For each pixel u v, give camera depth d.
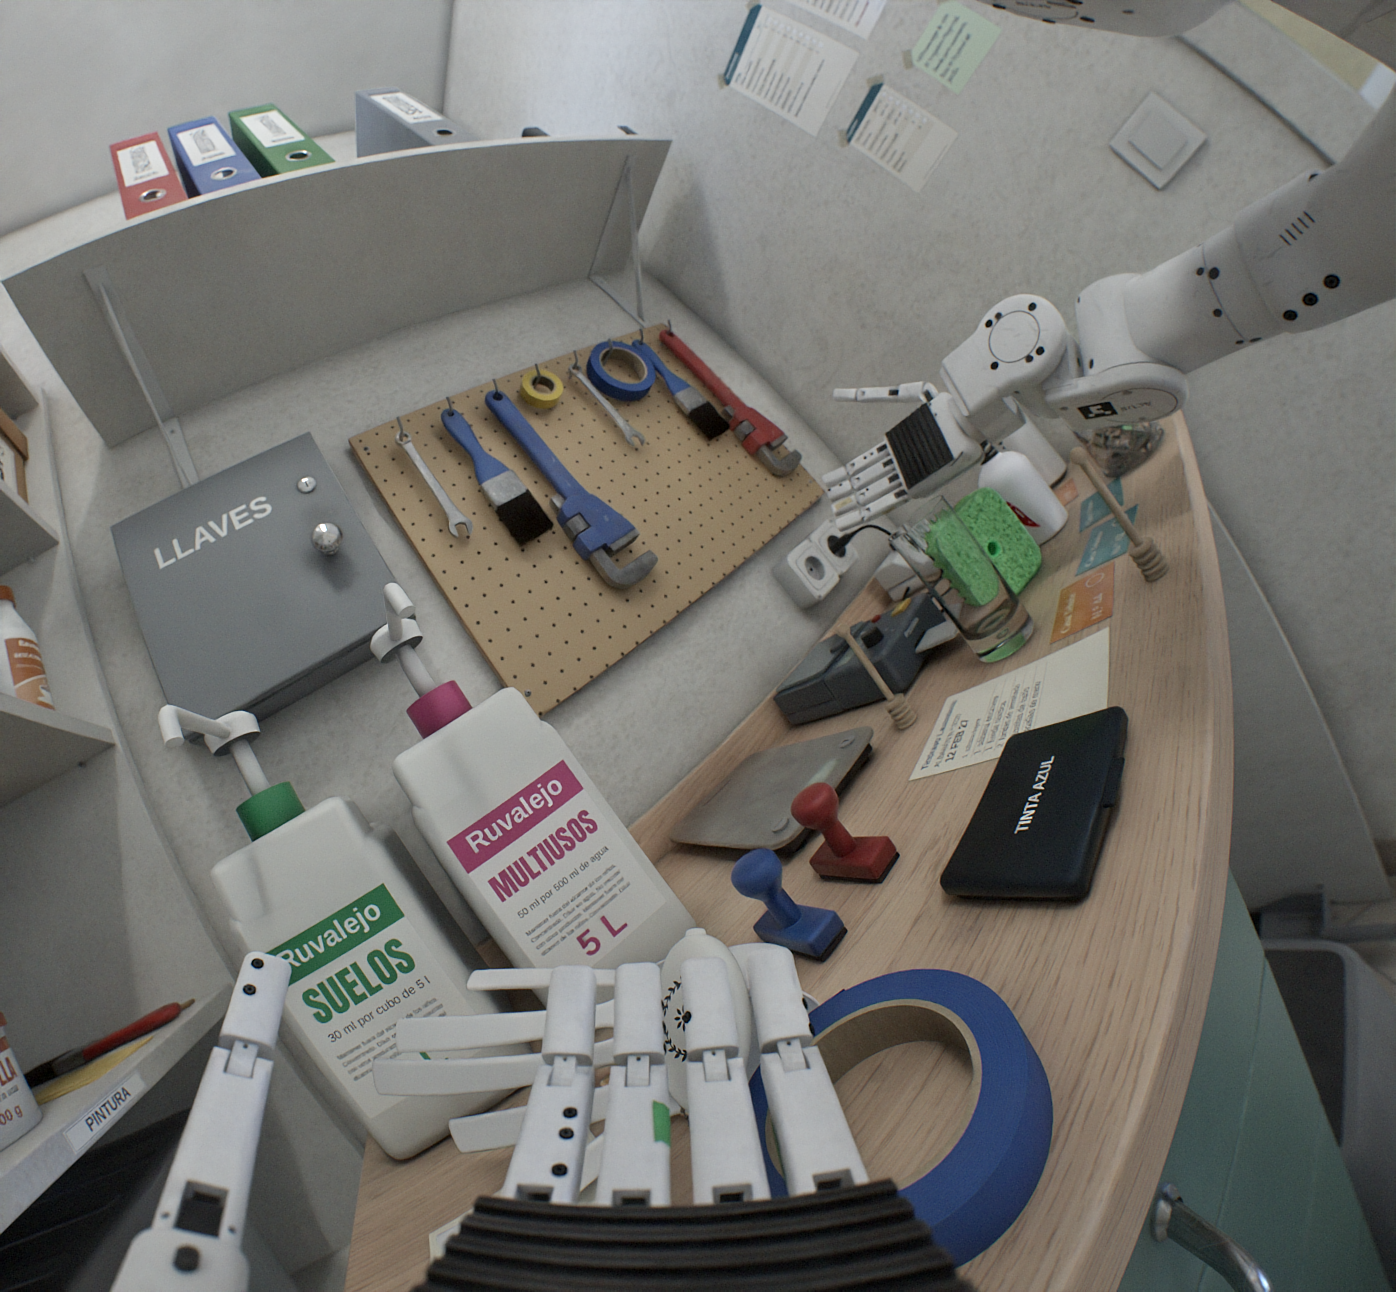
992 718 0.274
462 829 0.317
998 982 0.120
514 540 0.647
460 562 0.620
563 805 0.336
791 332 0.839
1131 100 0.261
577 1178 0.067
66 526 0.555
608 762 0.558
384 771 0.512
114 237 0.417
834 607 0.716
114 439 0.615
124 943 0.353
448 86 1.209
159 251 0.466
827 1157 0.056
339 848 0.298
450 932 0.333
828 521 0.736
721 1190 0.056
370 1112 0.216
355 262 0.655
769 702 0.607
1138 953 0.081
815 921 0.222
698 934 0.195
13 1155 0.094
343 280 0.668
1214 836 0.088
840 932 0.214
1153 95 0.237
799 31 0.528
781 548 0.747
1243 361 0.276
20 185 0.752
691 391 0.801
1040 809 0.162
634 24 0.720
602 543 0.630
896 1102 0.106
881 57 0.468
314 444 0.590
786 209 0.724
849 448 0.847
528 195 0.726
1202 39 0.166
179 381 0.622
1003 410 0.334
